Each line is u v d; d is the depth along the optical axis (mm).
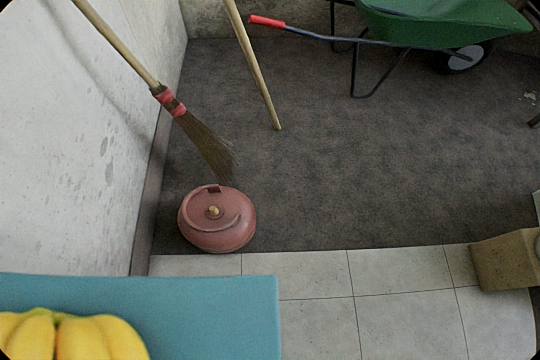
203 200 935
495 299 991
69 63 596
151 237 1078
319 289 1013
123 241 862
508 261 881
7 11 374
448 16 1354
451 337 925
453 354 894
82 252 644
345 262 1065
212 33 1720
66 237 588
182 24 1596
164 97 772
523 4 1303
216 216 902
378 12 980
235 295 225
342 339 927
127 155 914
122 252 851
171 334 208
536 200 1204
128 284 226
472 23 995
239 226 896
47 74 525
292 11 1591
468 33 1095
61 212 577
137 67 672
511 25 1120
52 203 549
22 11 417
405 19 979
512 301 985
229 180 1169
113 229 804
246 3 1530
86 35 653
